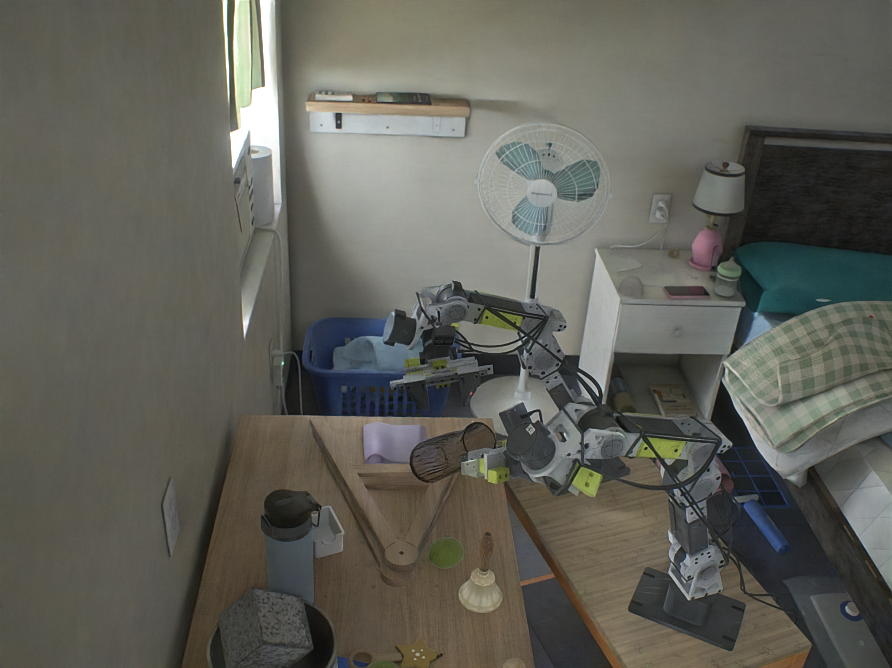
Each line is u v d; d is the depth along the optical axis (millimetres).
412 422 2069
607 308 3162
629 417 1411
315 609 1461
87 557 1021
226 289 1949
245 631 1357
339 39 2890
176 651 1495
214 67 1741
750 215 3254
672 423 1442
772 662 1632
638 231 3321
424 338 1783
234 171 2374
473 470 1416
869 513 2321
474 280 3389
